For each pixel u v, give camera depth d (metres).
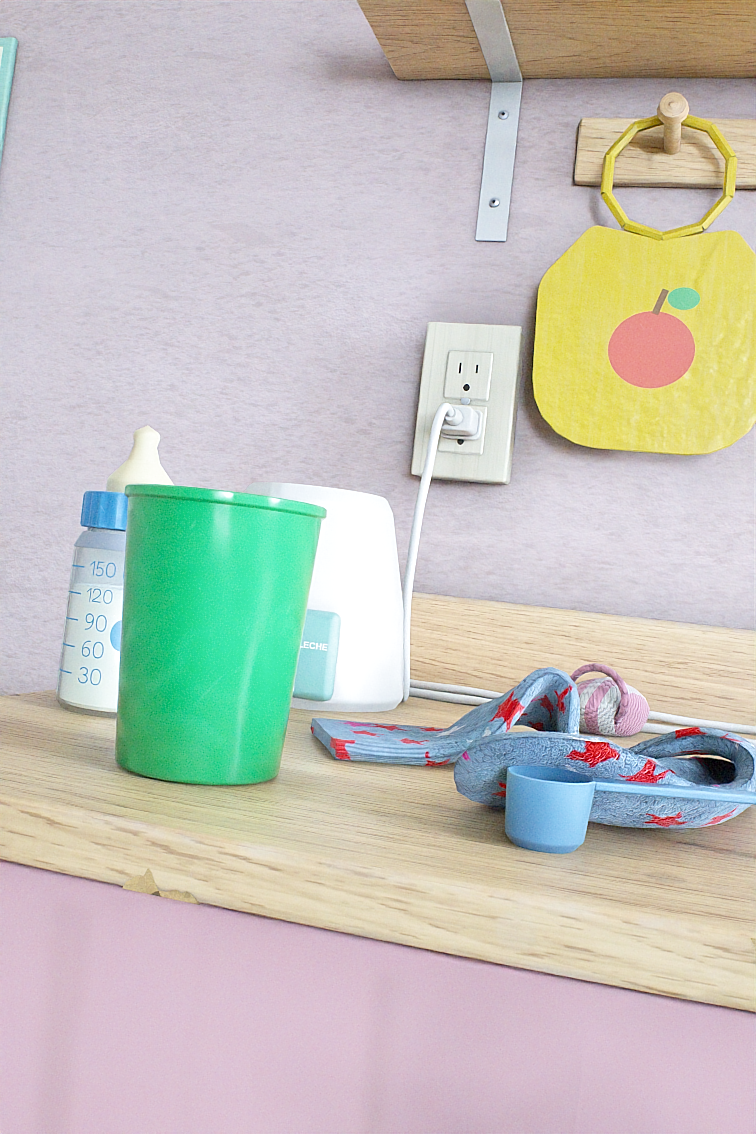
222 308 0.870
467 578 0.808
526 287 0.804
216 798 0.344
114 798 0.327
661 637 0.742
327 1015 0.299
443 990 0.291
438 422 0.698
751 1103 0.269
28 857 0.310
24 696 0.518
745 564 0.755
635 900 0.277
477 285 0.814
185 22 0.890
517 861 0.306
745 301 0.727
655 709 0.742
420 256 0.827
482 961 0.290
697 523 0.765
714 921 0.265
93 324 0.901
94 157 0.907
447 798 0.387
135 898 0.316
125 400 0.890
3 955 0.328
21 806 0.311
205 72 0.883
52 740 0.412
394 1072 0.294
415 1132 0.291
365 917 0.282
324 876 0.286
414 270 0.828
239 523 0.355
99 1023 0.318
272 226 0.861
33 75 0.928
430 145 0.828
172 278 0.883
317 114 0.854
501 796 0.360
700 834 0.370
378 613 0.614
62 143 0.917
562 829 0.318
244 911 0.293
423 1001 0.292
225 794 0.352
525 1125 0.284
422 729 0.503
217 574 0.355
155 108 0.894
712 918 0.268
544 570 0.793
